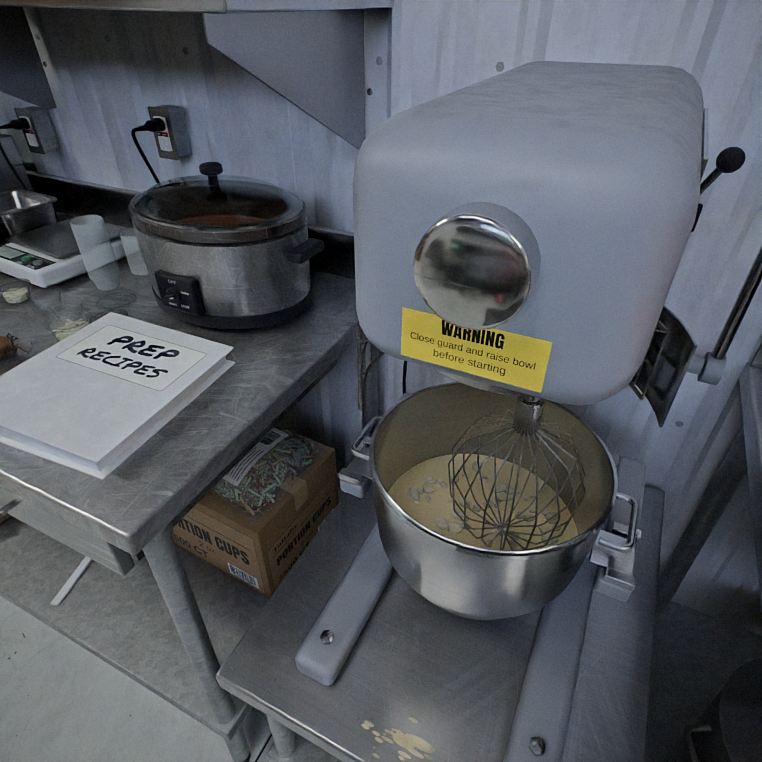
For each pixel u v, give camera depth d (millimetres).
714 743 825
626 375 422
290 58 765
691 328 953
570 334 401
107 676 1361
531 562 614
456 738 758
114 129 1322
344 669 834
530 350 423
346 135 954
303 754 1064
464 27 863
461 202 385
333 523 1063
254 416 794
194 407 809
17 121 1332
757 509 677
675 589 1194
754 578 1174
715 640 1199
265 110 1101
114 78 1237
